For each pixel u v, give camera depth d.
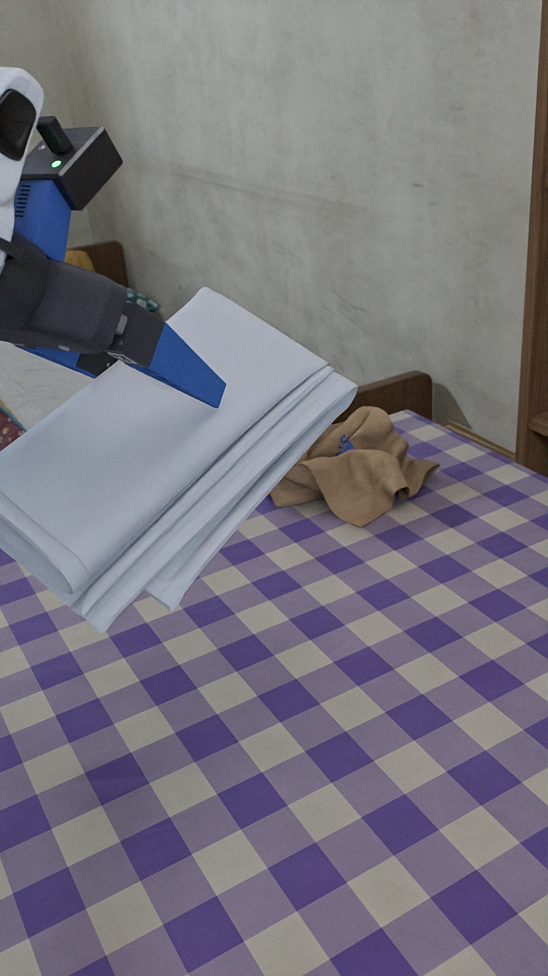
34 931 0.571
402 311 1.878
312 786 0.662
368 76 1.746
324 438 1.097
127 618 0.871
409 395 1.815
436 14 1.534
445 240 1.689
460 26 1.493
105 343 0.441
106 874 0.606
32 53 3.231
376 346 2.005
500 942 0.540
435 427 1.216
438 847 0.605
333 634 0.823
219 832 0.630
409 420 1.244
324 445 1.093
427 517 1.001
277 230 2.246
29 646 0.843
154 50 2.566
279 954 0.544
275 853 0.611
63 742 0.724
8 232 0.396
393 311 1.907
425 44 1.580
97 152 0.455
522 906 0.560
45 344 0.459
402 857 0.600
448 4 1.503
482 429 1.760
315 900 0.576
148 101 2.710
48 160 0.454
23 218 0.453
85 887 0.598
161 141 2.713
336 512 1.012
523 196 1.482
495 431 1.726
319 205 2.040
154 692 0.770
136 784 0.677
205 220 2.603
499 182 1.521
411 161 1.708
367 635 0.818
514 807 0.630
